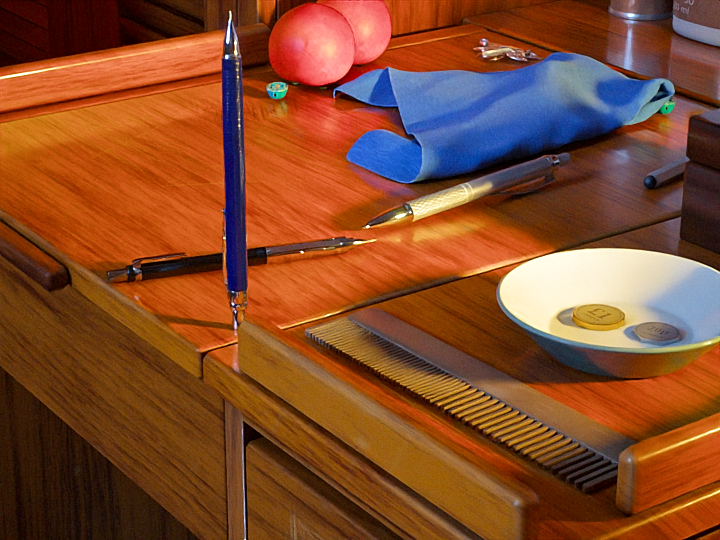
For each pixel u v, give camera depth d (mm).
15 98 1046
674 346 687
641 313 759
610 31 1234
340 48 1084
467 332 758
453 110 1031
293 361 676
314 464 678
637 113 1019
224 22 1205
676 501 624
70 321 882
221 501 783
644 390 707
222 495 781
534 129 978
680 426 678
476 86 1062
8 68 1043
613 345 728
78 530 1173
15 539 1145
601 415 686
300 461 712
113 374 852
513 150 957
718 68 1147
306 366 670
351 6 1127
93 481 1167
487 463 593
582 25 1250
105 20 1359
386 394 703
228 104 717
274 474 734
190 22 1250
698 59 1167
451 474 599
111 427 869
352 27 1125
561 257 778
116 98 1081
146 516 1203
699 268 766
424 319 771
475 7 1275
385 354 730
